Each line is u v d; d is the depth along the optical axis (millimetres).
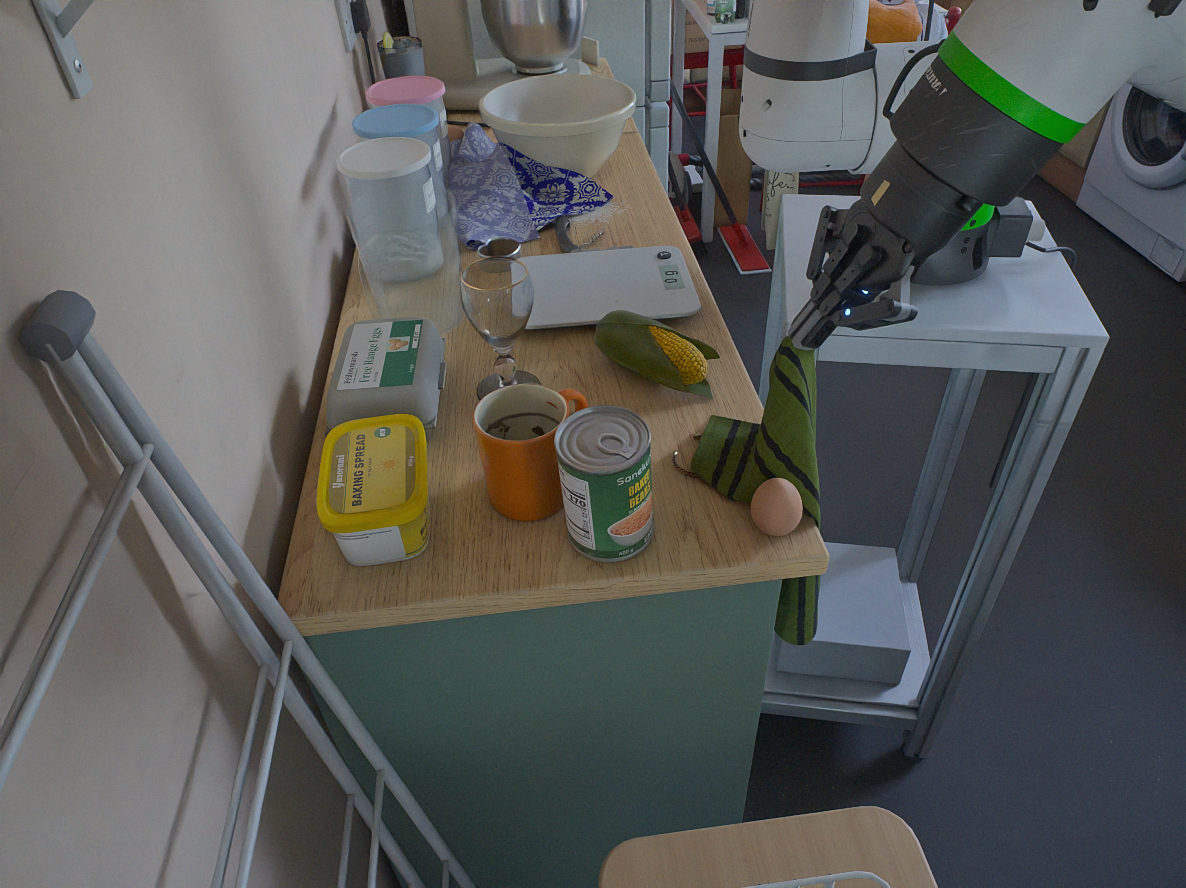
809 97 853
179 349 581
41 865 375
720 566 683
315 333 956
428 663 734
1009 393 2289
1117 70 478
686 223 2959
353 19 1373
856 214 627
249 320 734
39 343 401
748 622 752
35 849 372
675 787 935
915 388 2323
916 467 2075
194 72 665
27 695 342
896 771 1472
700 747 885
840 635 1399
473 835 951
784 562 686
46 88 447
